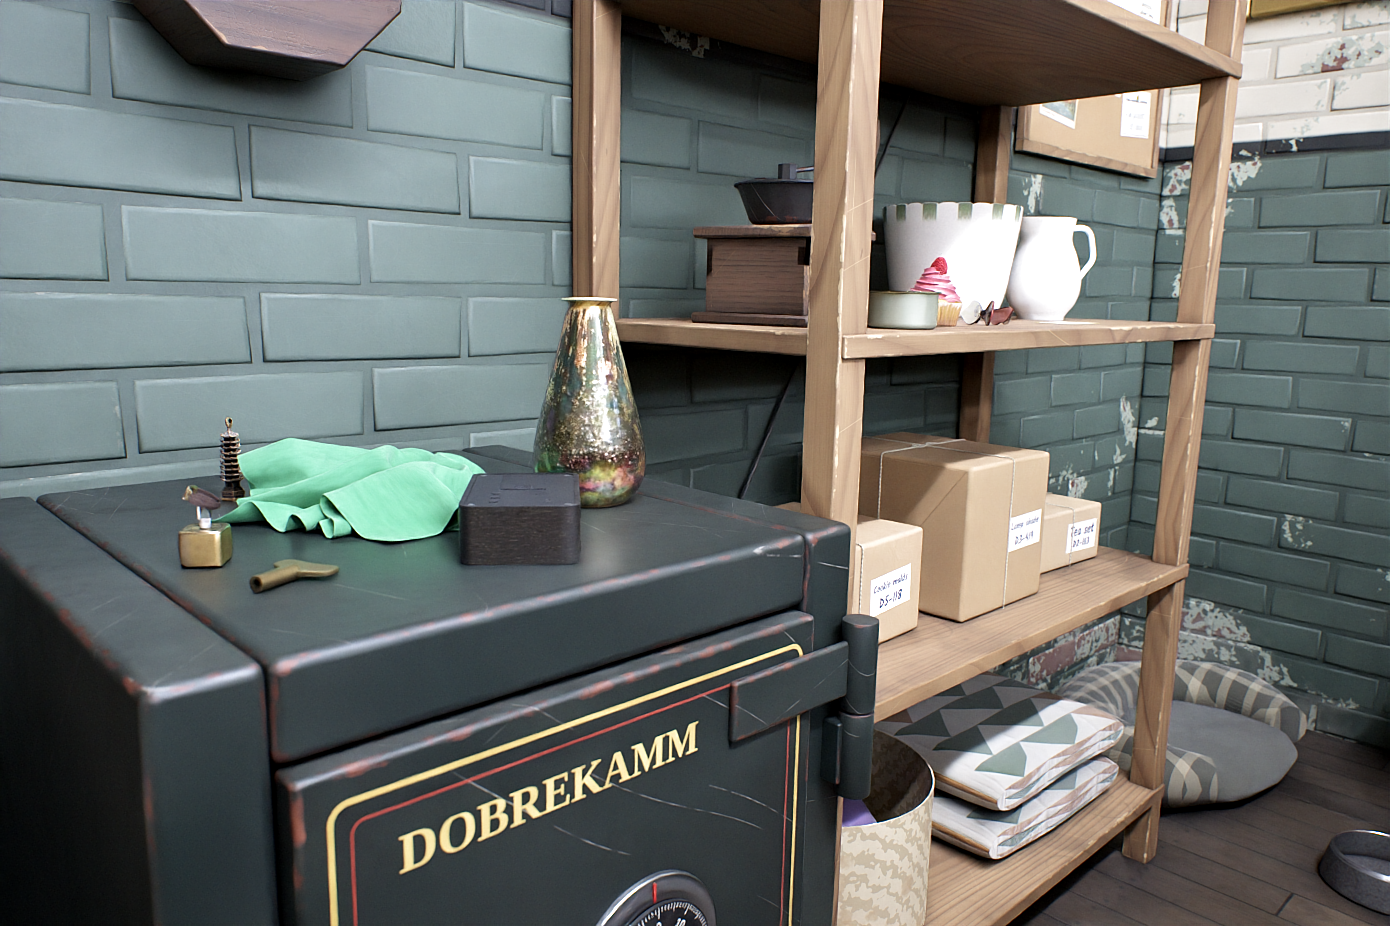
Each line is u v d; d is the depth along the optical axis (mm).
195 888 458
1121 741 1809
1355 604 2071
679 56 1246
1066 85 1512
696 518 772
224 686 454
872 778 1407
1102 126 1997
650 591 629
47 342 825
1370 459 2026
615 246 1159
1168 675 1585
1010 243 1415
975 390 1766
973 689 1659
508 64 1083
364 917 507
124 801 469
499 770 552
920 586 1295
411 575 608
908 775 1351
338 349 995
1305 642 2144
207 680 450
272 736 477
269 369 955
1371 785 1916
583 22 1108
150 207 866
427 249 1049
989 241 1390
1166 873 1611
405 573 612
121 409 872
